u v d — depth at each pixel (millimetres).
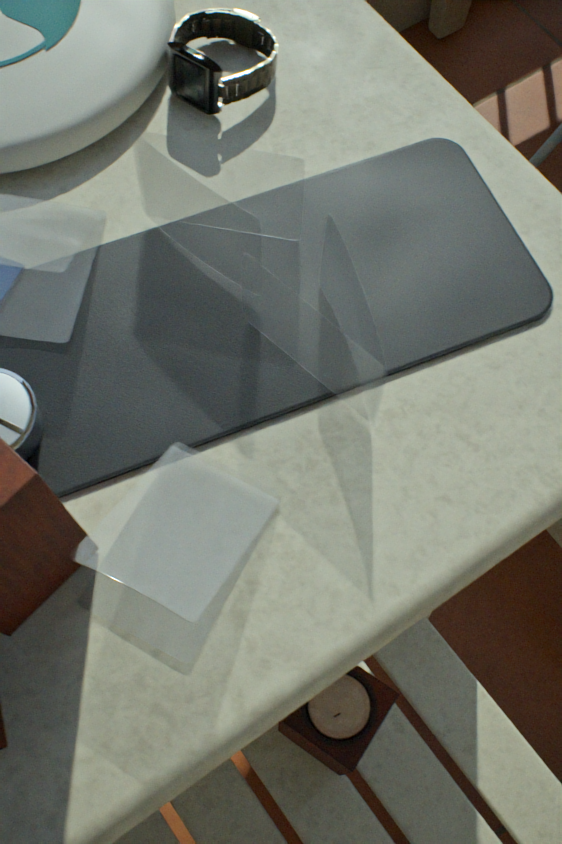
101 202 476
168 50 484
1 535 295
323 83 514
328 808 603
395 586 387
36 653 374
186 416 419
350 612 382
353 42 529
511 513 402
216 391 425
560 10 1554
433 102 508
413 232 466
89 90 479
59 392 424
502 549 399
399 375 432
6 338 437
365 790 1010
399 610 384
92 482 404
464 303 447
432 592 389
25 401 398
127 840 593
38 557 337
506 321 442
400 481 408
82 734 360
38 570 348
